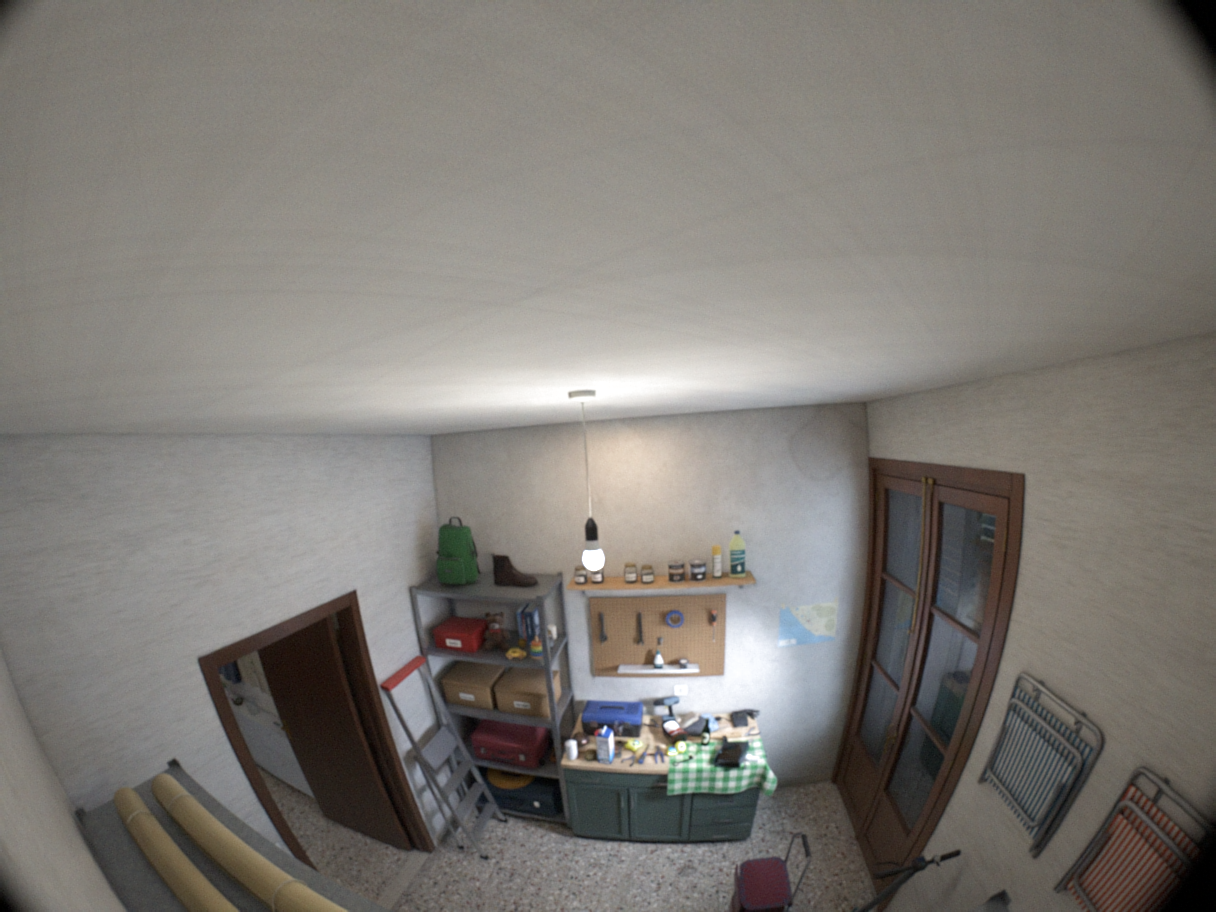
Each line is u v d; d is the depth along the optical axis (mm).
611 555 2626
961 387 1279
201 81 68
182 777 525
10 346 126
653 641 2555
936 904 602
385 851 1824
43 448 490
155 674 765
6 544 319
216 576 1146
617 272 343
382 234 231
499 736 2445
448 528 2549
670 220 253
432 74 112
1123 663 342
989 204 165
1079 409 636
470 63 110
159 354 321
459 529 2533
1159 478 327
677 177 202
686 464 2521
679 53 111
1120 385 460
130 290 178
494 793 2389
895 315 454
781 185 202
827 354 743
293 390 689
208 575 1109
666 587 2359
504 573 2495
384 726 1909
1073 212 128
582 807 2111
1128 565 411
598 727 2371
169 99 66
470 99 131
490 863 1870
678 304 439
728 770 1894
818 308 447
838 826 1777
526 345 584
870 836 1458
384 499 2309
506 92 130
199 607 1036
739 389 1337
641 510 2582
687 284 378
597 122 155
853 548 2300
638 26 98
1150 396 353
